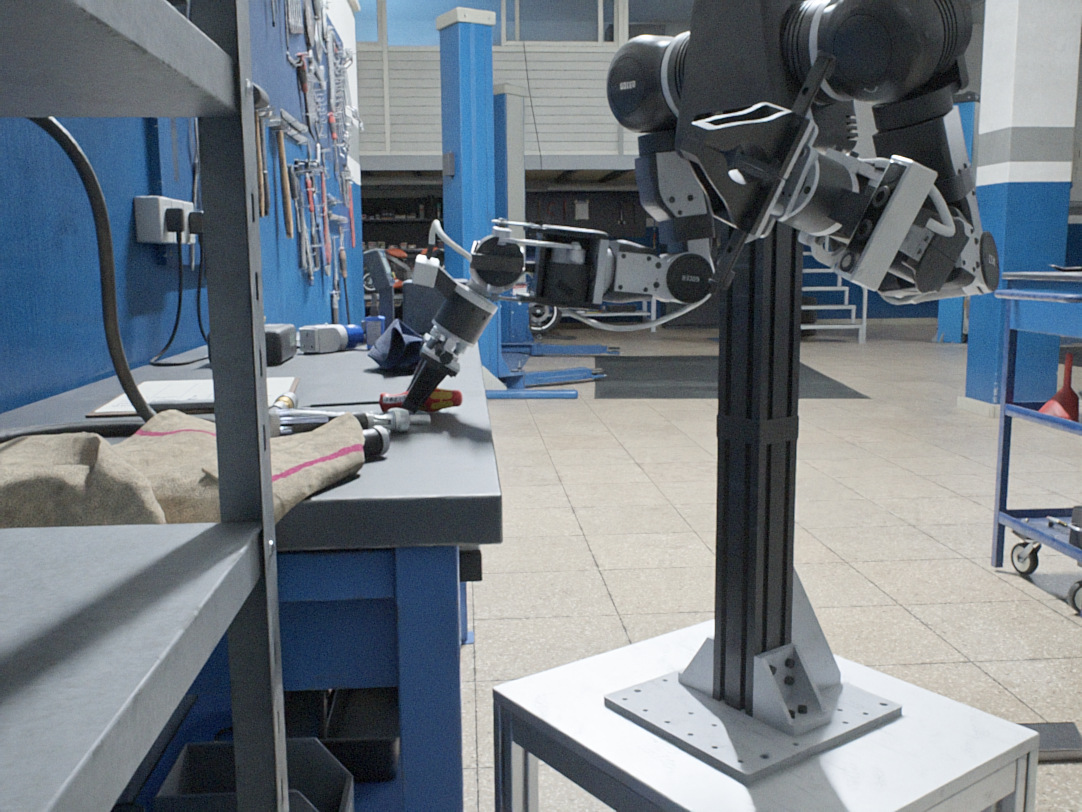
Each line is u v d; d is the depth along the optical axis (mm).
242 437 673
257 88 2469
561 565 3185
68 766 351
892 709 1089
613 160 10499
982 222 6045
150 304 1816
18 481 721
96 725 382
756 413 1028
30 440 827
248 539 635
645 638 2568
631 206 13576
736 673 1087
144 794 1519
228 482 677
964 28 866
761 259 1003
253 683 699
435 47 10199
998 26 5819
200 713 1790
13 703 402
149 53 446
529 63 10305
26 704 401
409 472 830
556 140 10439
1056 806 1768
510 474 4534
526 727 1129
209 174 647
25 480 722
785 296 1026
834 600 2837
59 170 1418
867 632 2594
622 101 1119
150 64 465
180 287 1797
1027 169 5759
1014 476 4390
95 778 364
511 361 9148
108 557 599
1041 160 5757
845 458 4815
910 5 827
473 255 1093
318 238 3812
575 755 1055
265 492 658
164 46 468
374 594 786
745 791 944
